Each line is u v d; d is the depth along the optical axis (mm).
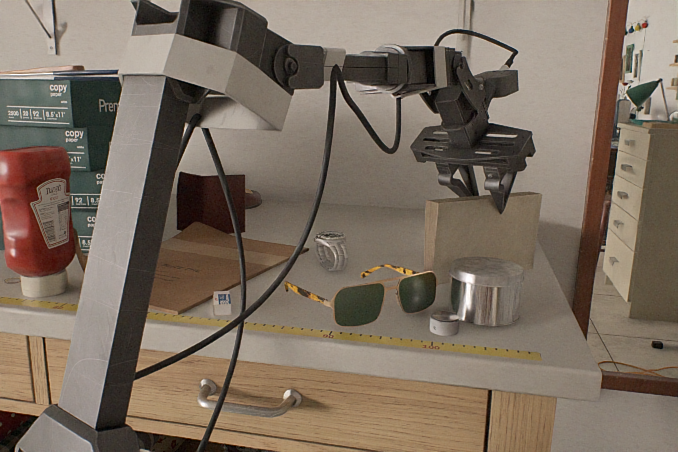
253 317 620
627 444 1243
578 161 1140
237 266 782
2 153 615
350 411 612
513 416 570
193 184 953
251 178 1286
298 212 1157
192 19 341
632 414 1226
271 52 369
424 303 650
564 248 1181
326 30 1184
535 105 1134
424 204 1220
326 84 1208
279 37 373
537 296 704
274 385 624
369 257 854
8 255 639
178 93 343
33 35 1319
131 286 340
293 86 381
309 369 611
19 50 1334
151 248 347
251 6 1205
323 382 611
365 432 614
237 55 341
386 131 1204
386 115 1196
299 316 626
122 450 337
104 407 338
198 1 341
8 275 738
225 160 1290
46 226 649
